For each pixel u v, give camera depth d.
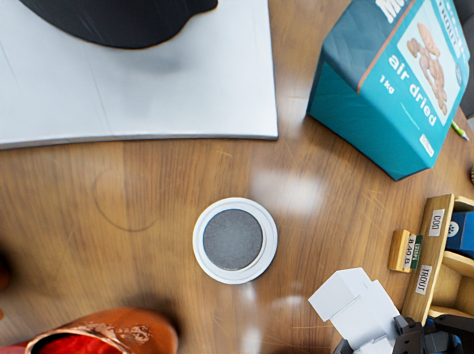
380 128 0.103
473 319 0.069
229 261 0.123
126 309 0.055
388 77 0.058
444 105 0.096
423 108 0.089
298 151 0.117
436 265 0.269
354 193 0.187
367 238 0.236
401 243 0.246
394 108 0.081
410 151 0.129
